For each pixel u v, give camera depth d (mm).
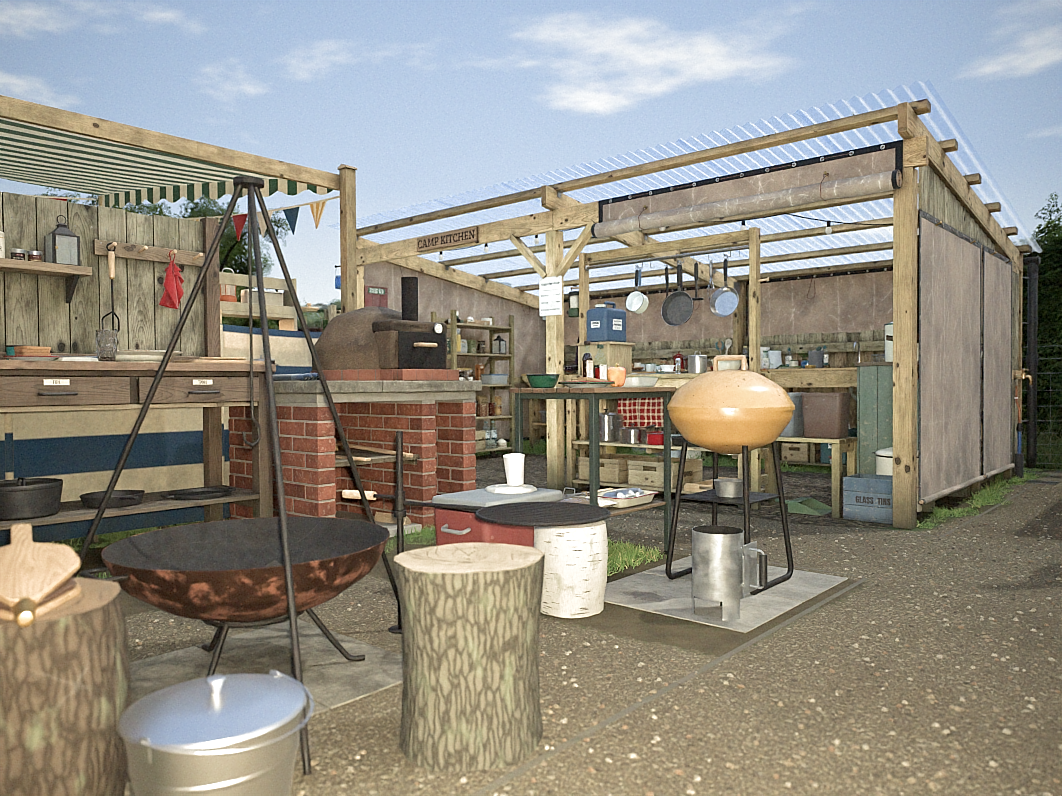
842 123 4309
